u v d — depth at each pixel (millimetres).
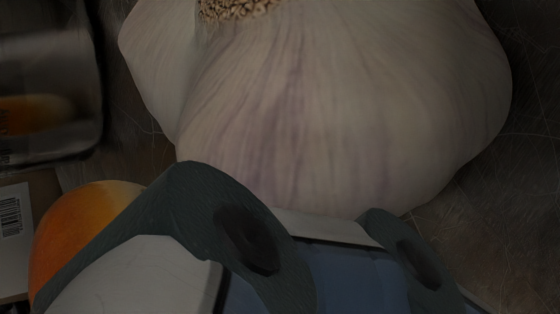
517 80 184
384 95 152
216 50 168
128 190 367
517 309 197
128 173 411
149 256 71
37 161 421
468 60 165
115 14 387
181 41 180
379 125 152
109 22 395
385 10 164
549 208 183
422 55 158
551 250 185
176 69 181
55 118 407
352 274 91
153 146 376
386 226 105
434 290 103
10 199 597
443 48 161
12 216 600
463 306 106
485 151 197
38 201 606
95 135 421
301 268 84
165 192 77
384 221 105
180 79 180
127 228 78
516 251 194
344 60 155
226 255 77
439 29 163
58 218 363
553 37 173
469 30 170
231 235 78
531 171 185
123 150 411
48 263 351
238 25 165
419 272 102
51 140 413
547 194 183
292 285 81
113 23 391
